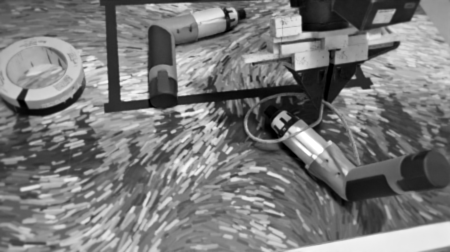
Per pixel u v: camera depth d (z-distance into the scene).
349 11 0.353
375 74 0.653
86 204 0.458
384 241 0.488
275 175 0.516
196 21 0.605
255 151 0.533
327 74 0.460
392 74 0.658
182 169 0.501
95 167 0.486
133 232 0.447
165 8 0.672
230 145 0.532
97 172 0.482
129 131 0.522
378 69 0.661
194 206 0.475
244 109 0.571
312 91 0.458
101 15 0.640
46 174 0.472
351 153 0.554
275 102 0.587
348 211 0.501
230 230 0.465
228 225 0.468
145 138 0.520
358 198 0.472
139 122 0.533
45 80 0.550
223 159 0.518
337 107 0.599
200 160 0.513
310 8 0.413
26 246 0.422
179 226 0.459
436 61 0.694
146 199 0.472
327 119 0.583
